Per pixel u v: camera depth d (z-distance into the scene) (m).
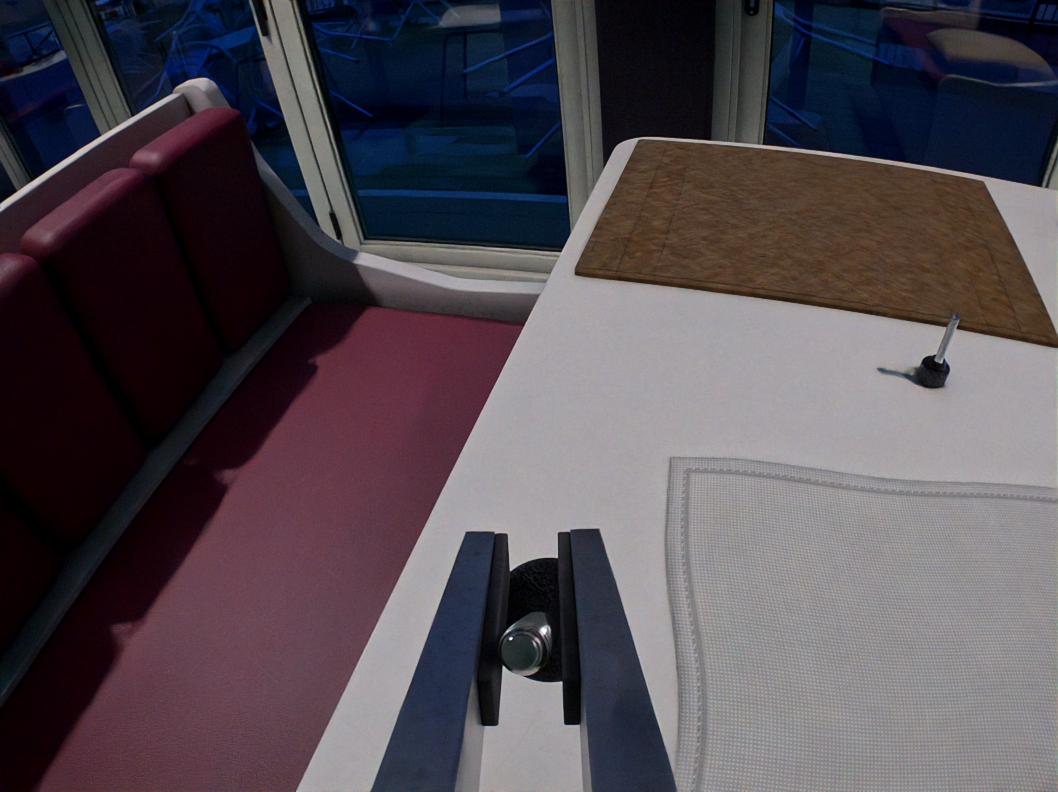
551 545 0.314
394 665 0.275
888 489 0.310
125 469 0.729
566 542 0.093
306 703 0.532
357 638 0.577
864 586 0.273
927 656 0.242
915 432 0.335
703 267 0.468
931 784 0.203
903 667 0.241
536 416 0.380
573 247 0.514
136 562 0.662
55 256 0.568
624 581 0.295
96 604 0.623
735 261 0.470
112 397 0.690
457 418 0.777
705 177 0.578
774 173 0.574
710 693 0.249
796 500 0.314
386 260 0.966
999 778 0.198
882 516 0.299
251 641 0.582
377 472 0.728
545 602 0.107
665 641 0.270
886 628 0.256
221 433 0.805
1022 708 0.215
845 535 0.295
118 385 0.708
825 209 0.517
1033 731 0.207
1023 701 0.217
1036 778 0.194
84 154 0.681
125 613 0.613
